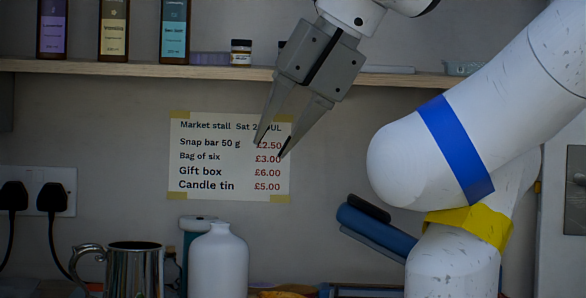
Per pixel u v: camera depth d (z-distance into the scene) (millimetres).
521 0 2457
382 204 2455
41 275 2424
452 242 1617
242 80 2251
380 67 2273
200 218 2229
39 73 2411
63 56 2272
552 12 1496
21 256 2420
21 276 2422
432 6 1828
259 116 2434
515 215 2470
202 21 2424
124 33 2273
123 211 2428
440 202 1563
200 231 2223
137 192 2428
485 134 1534
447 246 1612
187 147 2428
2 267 2359
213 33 2426
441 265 1594
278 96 1913
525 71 1505
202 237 2114
